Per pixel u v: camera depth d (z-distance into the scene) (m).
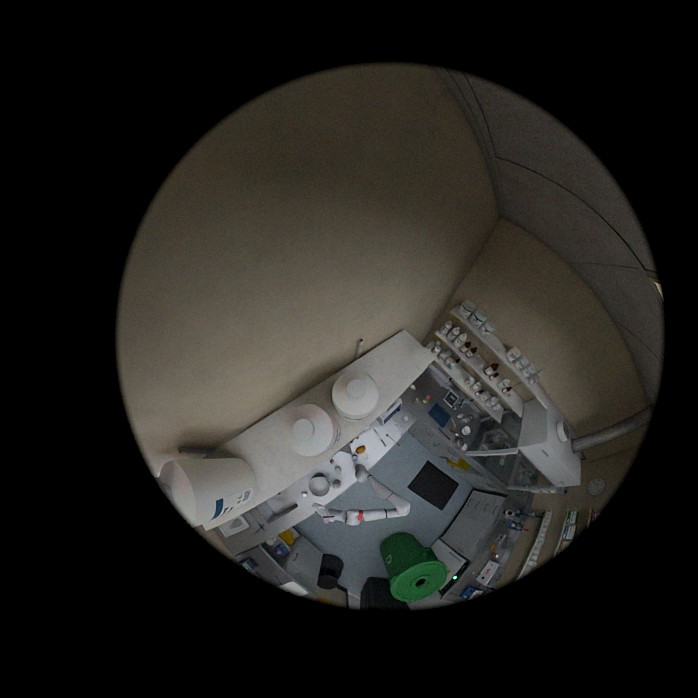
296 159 0.066
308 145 0.059
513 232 0.658
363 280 0.324
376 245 0.270
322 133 0.053
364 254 0.267
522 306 0.859
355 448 1.111
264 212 0.092
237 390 0.210
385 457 1.737
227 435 0.226
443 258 0.551
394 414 1.372
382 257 0.310
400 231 0.281
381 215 0.216
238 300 0.135
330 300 0.292
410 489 1.436
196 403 0.115
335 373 0.576
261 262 0.134
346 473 0.925
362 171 0.126
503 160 0.149
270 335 0.222
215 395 0.158
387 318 0.580
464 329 1.368
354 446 1.122
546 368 0.830
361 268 0.291
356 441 1.160
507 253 0.773
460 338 1.232
